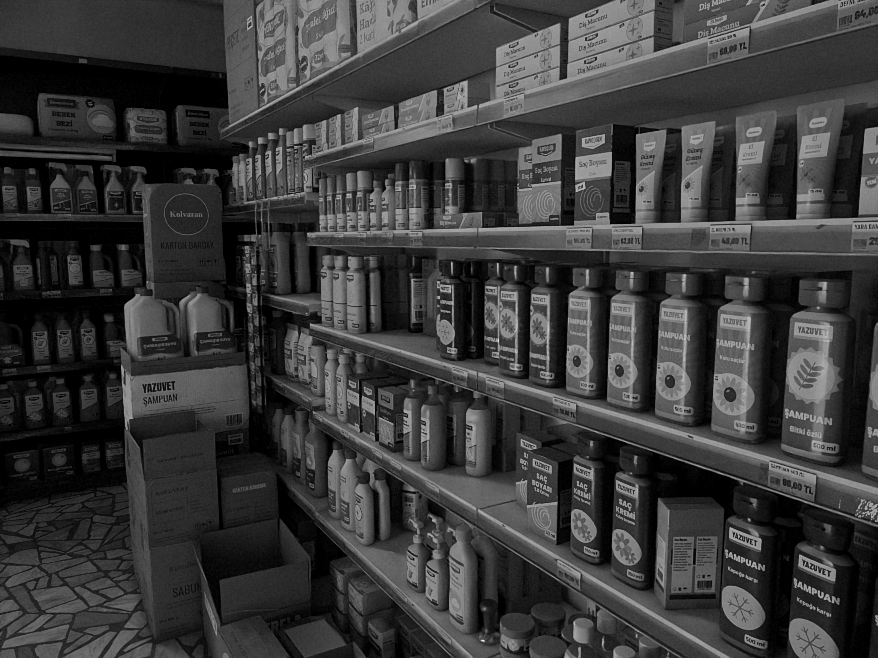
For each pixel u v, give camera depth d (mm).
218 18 3981
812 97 1134
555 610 1521
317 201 2232
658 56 967
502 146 1767
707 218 983
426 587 1747
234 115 2950
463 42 1604
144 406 2546
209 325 2654
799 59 912
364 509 2066
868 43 838
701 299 1035
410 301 2023
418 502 2171
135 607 2588
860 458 866
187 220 2834
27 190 3539
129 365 2534
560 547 1281
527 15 1374
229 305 2731
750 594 936
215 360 2666
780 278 931
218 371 2672
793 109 1163
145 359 2546
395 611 2400
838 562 832
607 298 1197
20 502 3632
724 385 949
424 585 1798
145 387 2542
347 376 2089
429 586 1731
